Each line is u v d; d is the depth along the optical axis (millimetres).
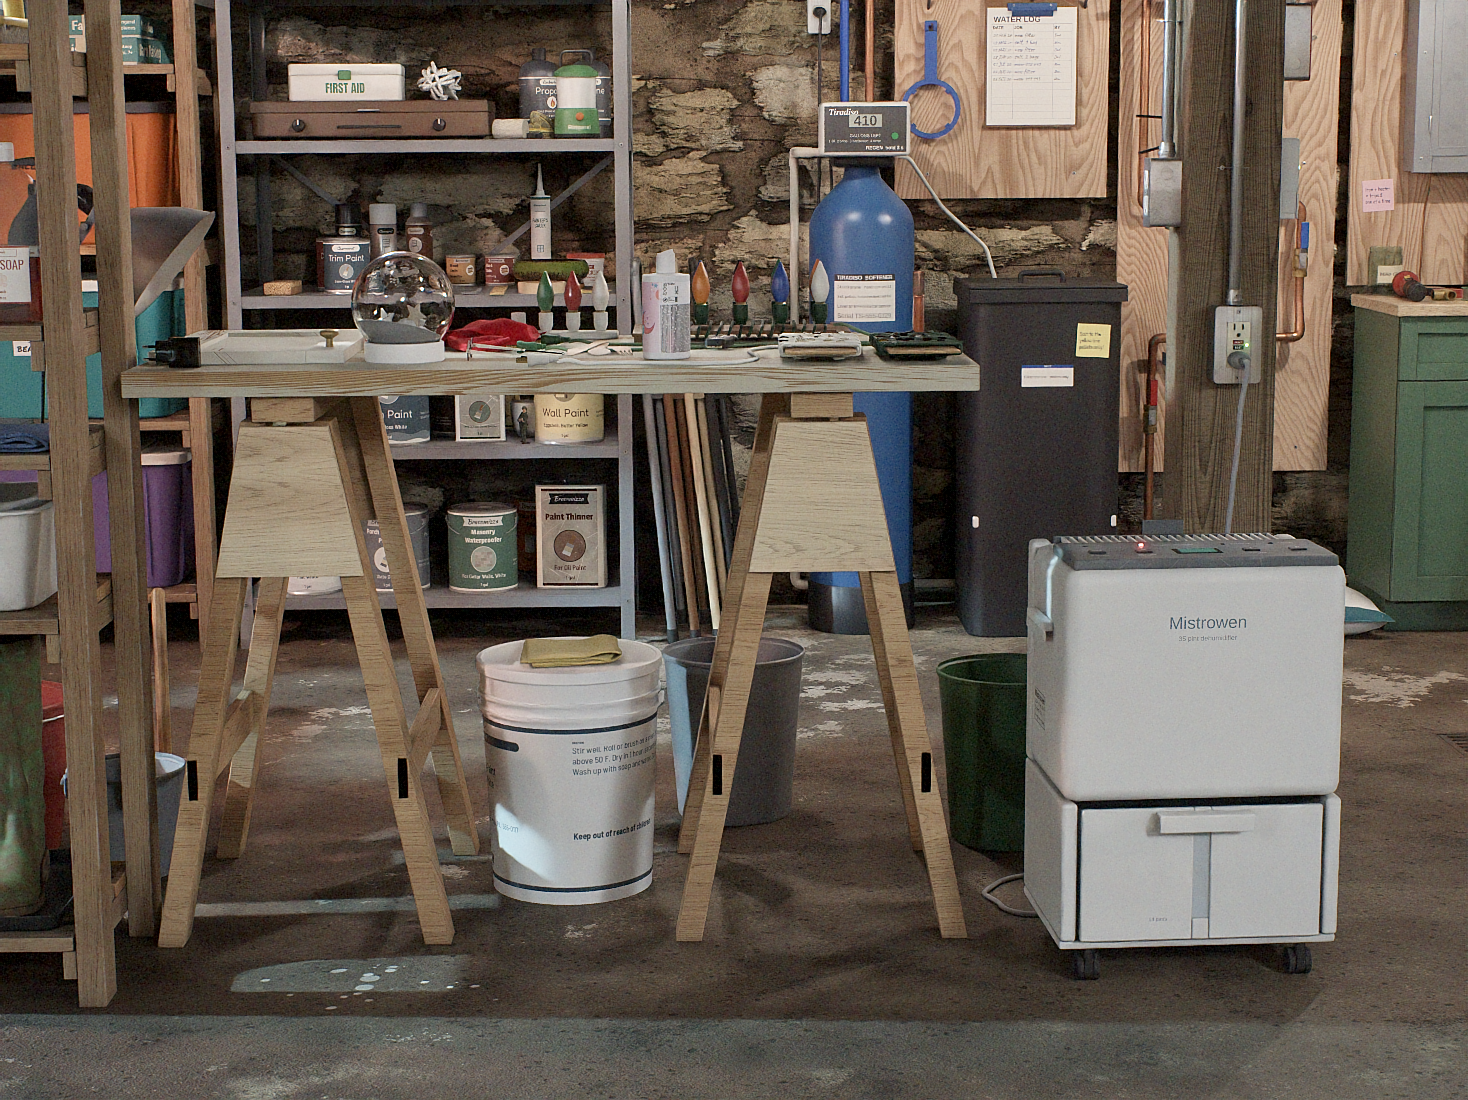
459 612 6225
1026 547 5826
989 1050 3200
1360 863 4015
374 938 3669
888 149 5731
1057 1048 3206
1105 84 6038
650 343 3595
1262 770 3397
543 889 3826
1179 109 3709
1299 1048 3200
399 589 4017
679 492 5743
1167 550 3415
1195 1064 3147
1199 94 3636
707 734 4066
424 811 3644
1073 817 3394
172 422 5662
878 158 5789
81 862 3348
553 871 3816
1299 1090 3058
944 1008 3356
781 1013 3341
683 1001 3391
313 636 5933
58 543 3276
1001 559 5830
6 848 3502
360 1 5995
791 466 3520
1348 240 6111
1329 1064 3144
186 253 3992
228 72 5573
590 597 5788
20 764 3534
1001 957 3565
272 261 6097
